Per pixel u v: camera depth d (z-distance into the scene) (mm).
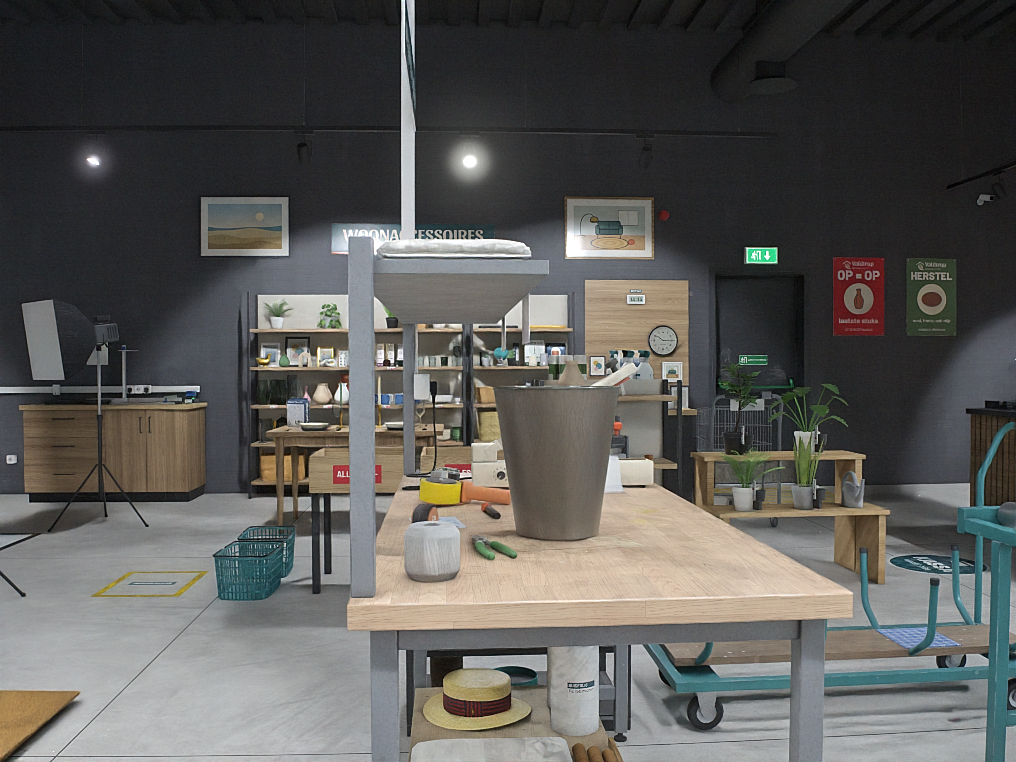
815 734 1332
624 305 8819
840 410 8998
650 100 8823
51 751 2735
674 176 8851
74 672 3473
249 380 8245
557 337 8796
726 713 3068
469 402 8760
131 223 8526
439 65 8687
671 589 1333
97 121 8488
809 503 4898
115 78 8492
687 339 8864
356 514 1286
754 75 7295
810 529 6583
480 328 8372
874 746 2769
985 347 9087
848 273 8975
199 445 8395
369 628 1257
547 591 1326
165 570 5292
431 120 8691
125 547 5973
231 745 2808
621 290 8814
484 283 1472
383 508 7699
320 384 8353
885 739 2820
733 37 8866
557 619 1274
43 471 7919
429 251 1336
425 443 6564
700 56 8848
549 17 8483
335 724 2988
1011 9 8188
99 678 3410
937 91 9010
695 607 1286
